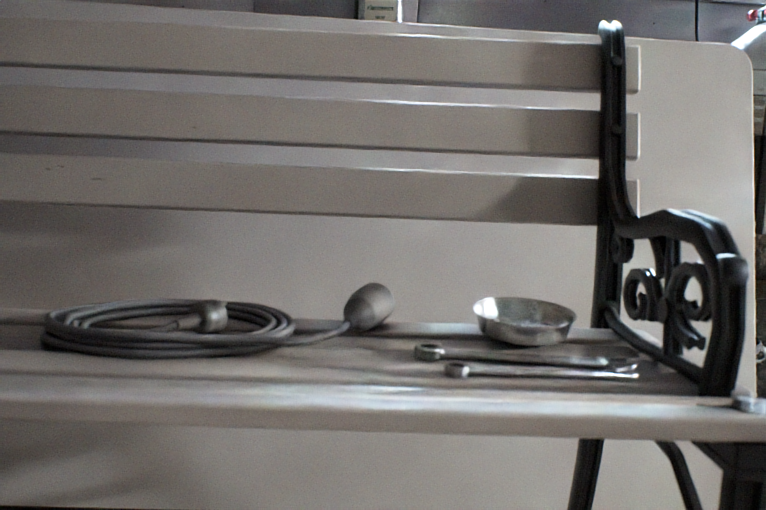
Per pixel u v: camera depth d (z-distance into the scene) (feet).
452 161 3.824
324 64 3.089
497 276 3.826
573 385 2.148
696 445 2.097
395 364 2.278
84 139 3.585
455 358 2.458
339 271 3.718
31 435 3.486
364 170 3.062
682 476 2.274
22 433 3.481
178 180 3.032
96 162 3.026
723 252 2.100
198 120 3.053
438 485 3.731
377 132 3.075
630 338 2.720
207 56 3.075
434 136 3.082
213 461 3.591
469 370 2.179
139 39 3.070
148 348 2.229
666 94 4.002
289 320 2.697
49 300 3.527
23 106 3.032
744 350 3.989
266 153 3.699
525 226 3.859
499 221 3.075
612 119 3.045
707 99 4.032
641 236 2.590
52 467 3.492
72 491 3.498
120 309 2.833
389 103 3.087
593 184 3.091
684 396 2.153
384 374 2.173
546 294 3.856
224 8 5.067
